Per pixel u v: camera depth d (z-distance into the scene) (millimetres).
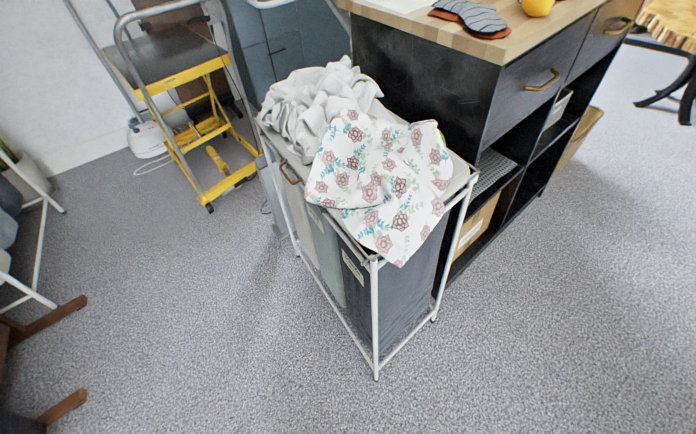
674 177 1478
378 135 677
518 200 1348
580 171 1564
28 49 1641
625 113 1858
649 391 920
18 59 1635
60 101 1819
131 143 1908
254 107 2348
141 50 1423
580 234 1308
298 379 1023
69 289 1359
